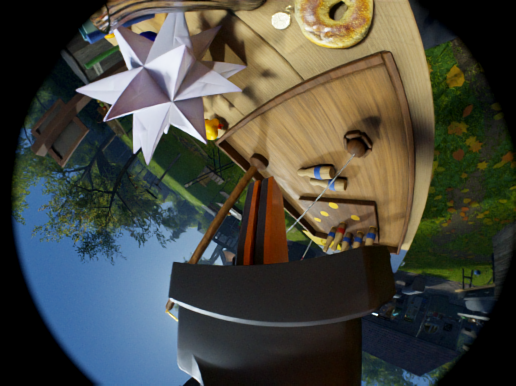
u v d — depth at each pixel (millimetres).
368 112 157
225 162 2665
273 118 287
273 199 87
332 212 472
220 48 164
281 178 504
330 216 505
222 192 2821
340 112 191
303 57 142
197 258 352
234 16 94
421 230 1083
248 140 406
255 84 236
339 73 112
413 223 283
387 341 3876
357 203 356
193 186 7969
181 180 9073
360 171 276
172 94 133
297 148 336
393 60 57
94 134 17958
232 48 161
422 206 219
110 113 70
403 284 3598
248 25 111
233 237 9443
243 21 104
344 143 227
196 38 114
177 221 38174
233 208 2024
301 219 706
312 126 254
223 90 160
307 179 426
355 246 451
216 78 151
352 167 283
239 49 161
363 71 105
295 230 4267
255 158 436
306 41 112
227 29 120
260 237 70
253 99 278
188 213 45841
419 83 69
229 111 349
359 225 436
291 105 233
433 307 2066
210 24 110
